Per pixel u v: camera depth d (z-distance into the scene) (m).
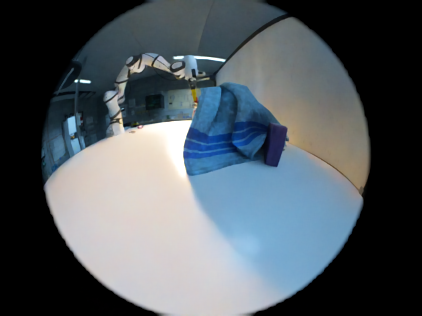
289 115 0.277
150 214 0.064
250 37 0.223
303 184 0.086
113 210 0.055
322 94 0.093
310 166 0.126
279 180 0.104
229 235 0.052
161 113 2.992
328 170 0.097
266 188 0.094
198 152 0.168
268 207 0.070
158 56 0.348
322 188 0.064
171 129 0.501
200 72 0.427
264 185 0.099
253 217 0.063
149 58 0.333
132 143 0.273
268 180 0.107
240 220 0.063
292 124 0.271
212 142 0.199
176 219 0.064
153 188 0.095
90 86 0.798
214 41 0.938
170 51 1.177
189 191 0.096
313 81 0.102
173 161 0.157
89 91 0.938
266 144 0.168
